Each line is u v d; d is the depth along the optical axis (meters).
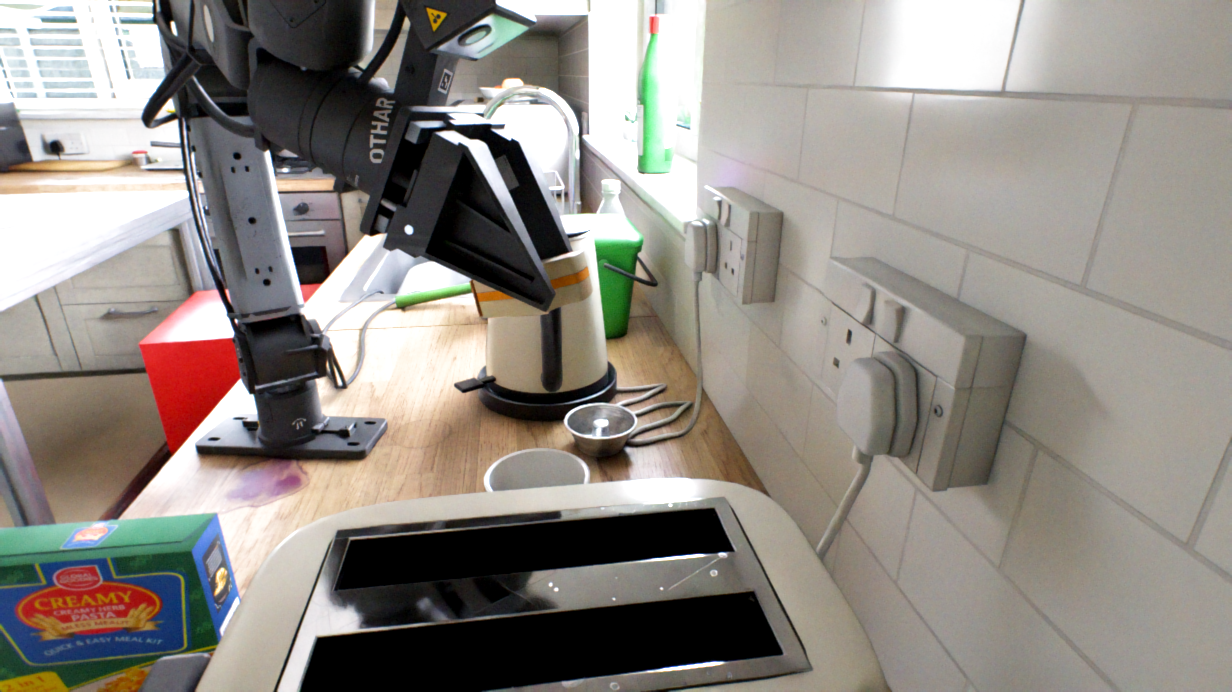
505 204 0.353
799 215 0.553
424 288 1.567
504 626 0.256
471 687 0.265
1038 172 0.300
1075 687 0.294
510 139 0.409
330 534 0.300
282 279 0.660
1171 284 0.241
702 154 0.825
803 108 0.536
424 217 0.350
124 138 2.932
